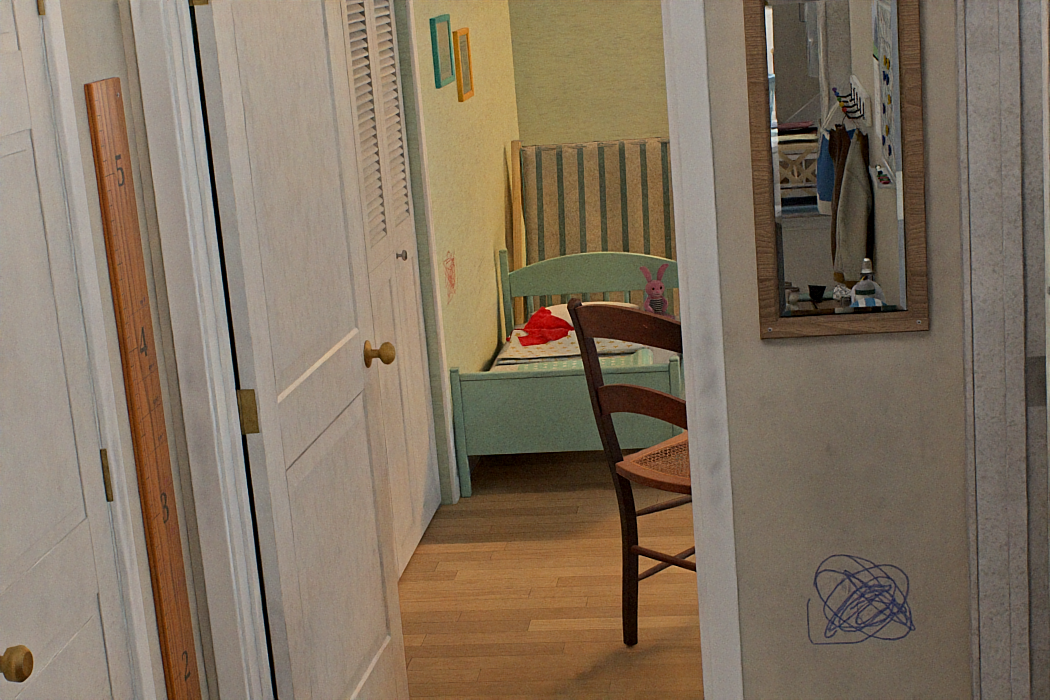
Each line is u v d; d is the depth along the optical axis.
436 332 5.892
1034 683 3.134
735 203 3.048
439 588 5.243
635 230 7.483
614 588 5.126
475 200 6.818
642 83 7.997
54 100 2.791
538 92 8.067
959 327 3.050
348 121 4.098
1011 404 3.009
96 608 2.881
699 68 2.987
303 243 3.714
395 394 5.382
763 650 3.236
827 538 3.170
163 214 3.168
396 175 5.613
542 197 7.559
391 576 4.316
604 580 5.196
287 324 3.582
